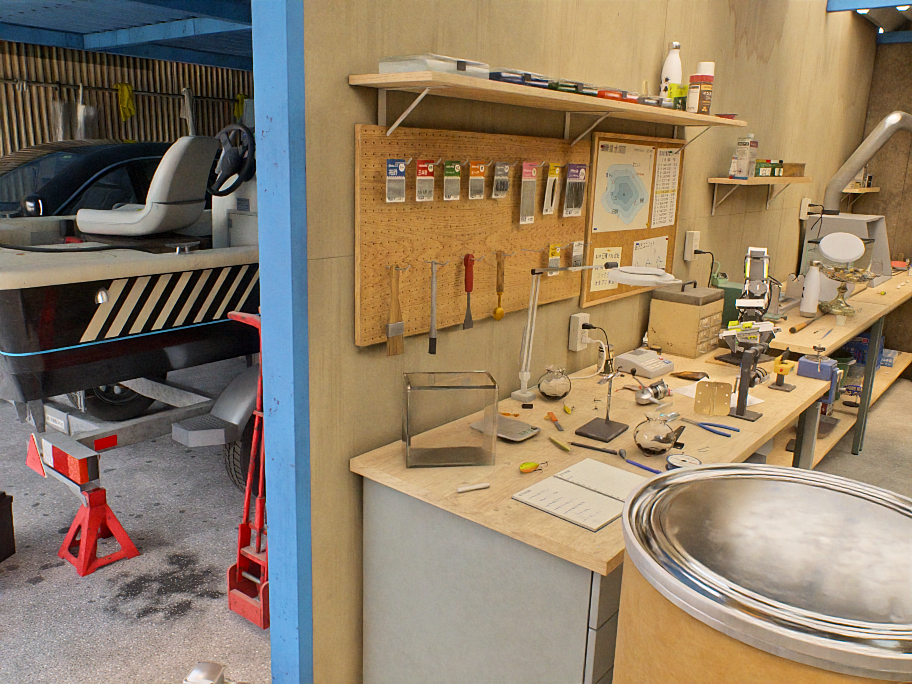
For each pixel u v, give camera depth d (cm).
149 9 533.1
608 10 237.6
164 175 309.0
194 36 560.1
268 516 177.6
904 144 515.9
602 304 269.2
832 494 131.9
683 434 204.6
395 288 175.2
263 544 284.1
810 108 422.5
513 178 209.6
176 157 308.5
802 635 94.1
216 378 485.2
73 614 238.1
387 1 165.5
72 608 241.1
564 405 222.7
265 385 169.7
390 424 191.0
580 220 242.2
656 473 177.7
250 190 355.5
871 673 89.5
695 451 192.9
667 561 109.3
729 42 316.9
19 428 389.8
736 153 328.3
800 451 292.6
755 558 109.5
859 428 389.3
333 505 180.1
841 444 407.3
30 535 284.7
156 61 722.6
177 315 264.7
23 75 636.8
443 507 163.1
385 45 167.3
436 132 181.8
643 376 256.7
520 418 212.7
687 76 290.9
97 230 316.9
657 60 269.3
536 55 212.0
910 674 89.0
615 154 254.4
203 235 422.2
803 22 387.0
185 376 487.2
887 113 519.3
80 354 242.0
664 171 286.3
